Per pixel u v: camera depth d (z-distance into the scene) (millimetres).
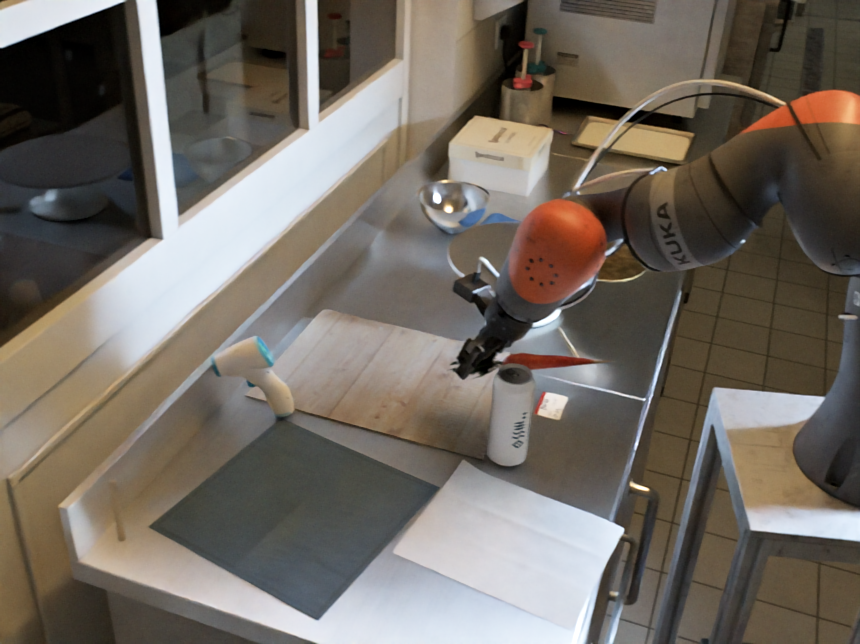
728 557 2668
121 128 2677
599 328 1951
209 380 1620
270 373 1625
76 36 4819
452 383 1765
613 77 2939
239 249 1952
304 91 2072
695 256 1263
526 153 2429
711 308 3794
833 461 1604
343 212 2429
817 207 1132
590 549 1432
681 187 1247
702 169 1241
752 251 4219
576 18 2892
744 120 4687
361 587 1353
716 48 2815
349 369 1788
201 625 1370
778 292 3925
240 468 1549
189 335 1837
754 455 1685
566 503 1515
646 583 2574
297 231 2195
